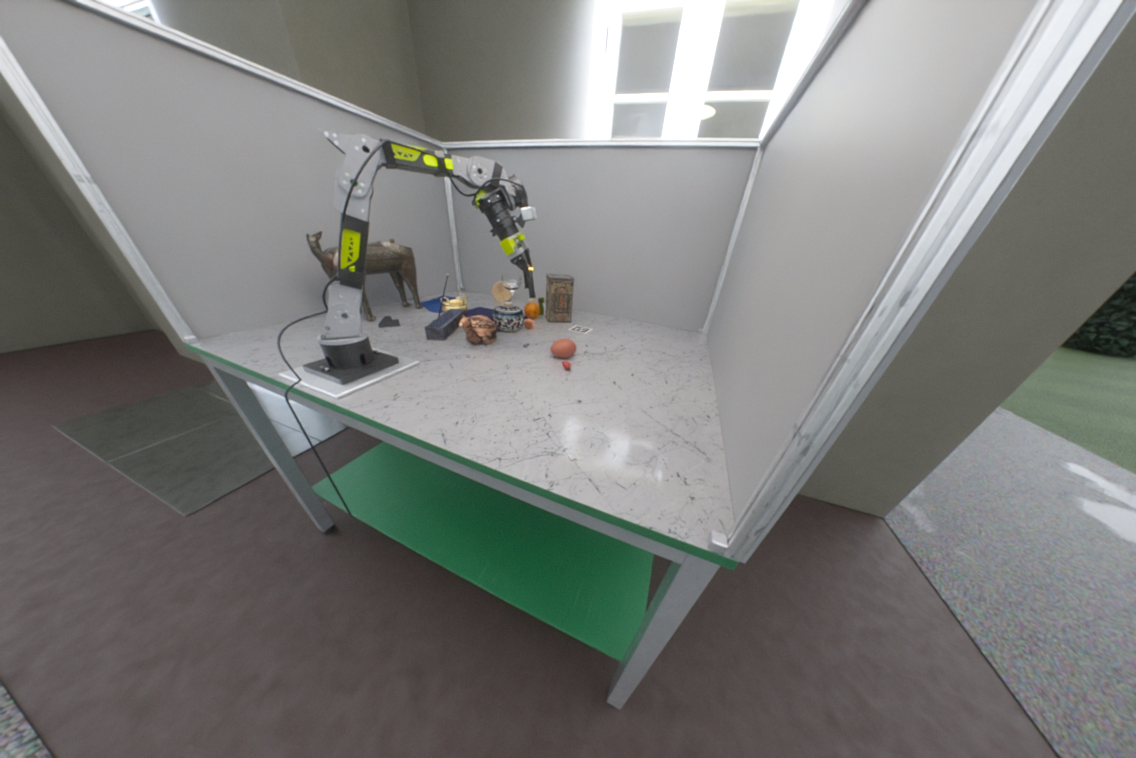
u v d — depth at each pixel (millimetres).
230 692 736
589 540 999
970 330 1017
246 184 740
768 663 902
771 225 568
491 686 803
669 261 1143
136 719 677
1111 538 1464
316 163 866
